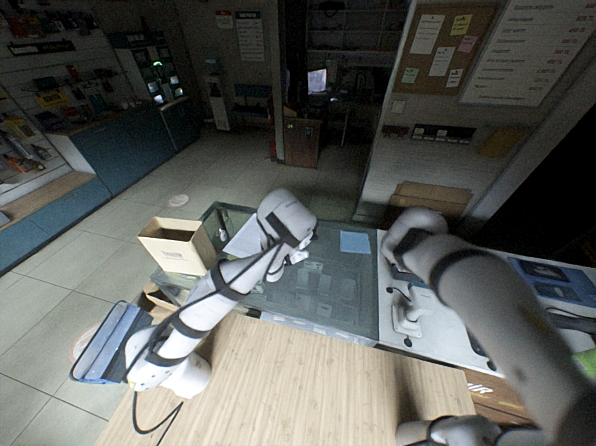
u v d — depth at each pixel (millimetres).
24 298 1831
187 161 3561
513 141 1521
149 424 585
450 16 1235
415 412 599
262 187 3006
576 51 1202
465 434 344
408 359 692
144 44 2910
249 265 371
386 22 3028
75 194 2352
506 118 1494
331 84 3535
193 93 4280
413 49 1367
